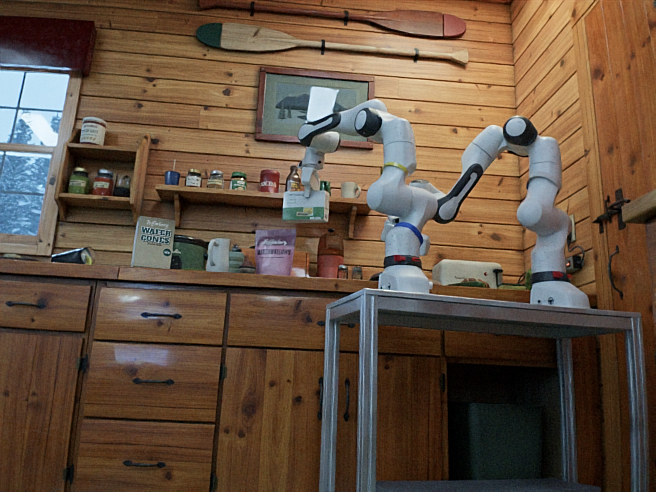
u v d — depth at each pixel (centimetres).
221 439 199.3
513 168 306.5
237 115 299.8
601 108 227.3
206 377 204.3
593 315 179.0
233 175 280.4
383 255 286.9
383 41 320.1
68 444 194.2
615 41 219.4
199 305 210.8
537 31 295.4
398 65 316.9
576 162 248.5
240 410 202.4
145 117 294.8
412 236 184.9
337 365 188.8
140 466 192.0
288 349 211.5
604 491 207.0
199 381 203.7
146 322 207.5
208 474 195.9
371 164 299.6
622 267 206.6
